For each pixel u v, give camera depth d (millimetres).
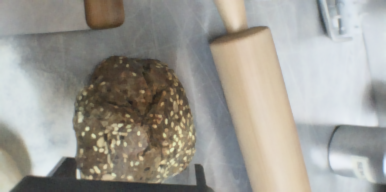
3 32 298
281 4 476
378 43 561
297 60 493
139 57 371
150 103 336
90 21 326
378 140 480
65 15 322
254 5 451
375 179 488
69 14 324
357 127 521
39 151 320
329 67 530
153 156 337
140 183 204
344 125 541
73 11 325
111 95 330
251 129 395
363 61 577
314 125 514
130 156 330
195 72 407
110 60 344
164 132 336
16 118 309
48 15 315
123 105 329
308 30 505
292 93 489
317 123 517
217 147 424
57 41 327
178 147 350
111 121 324
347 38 513
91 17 325
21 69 311
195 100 407
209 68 417
